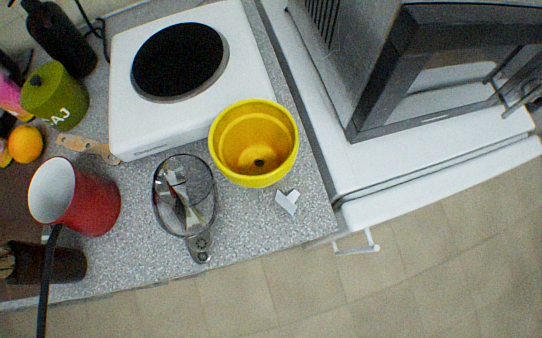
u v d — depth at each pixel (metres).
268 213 0.364
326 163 0.444
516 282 1.129
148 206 0.368
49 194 0.301
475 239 1.212
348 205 0.423
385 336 1.087
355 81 0.344
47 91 0.332
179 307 1.136
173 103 0.347
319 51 0.438
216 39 0.367
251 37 0.384
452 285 1.147
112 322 1.102
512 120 0.469
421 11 0.197
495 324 1.069
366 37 0.278
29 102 0.328
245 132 0.354
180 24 0.380
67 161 0.283
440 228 1.236
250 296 1.155
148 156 0.391
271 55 0.447
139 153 0.355
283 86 0.426
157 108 0.346
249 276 1.183
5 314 1.071
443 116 0.428
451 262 1.182
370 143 0.450
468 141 0.452
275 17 0.544
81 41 0.390
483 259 1.178
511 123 0.467
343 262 1.198
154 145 0.349
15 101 0.360
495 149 0.461
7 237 0.347
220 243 0.352
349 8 0.289
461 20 0.196
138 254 0.347
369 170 0.435
